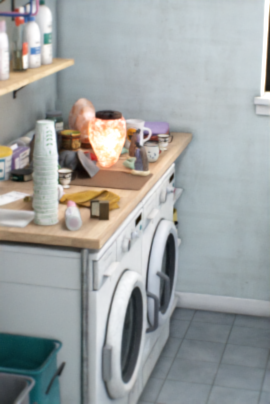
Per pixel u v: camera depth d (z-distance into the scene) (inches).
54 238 108.82
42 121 111.25
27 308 112.58
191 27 162.10
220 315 172.91
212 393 143.24
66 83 169.96
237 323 169.50
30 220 113.73
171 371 150.17
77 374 113.43
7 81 124.68
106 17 165.04
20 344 112.19
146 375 143.75
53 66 139.82
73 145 148.48
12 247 110.88
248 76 162.10
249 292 172.65
